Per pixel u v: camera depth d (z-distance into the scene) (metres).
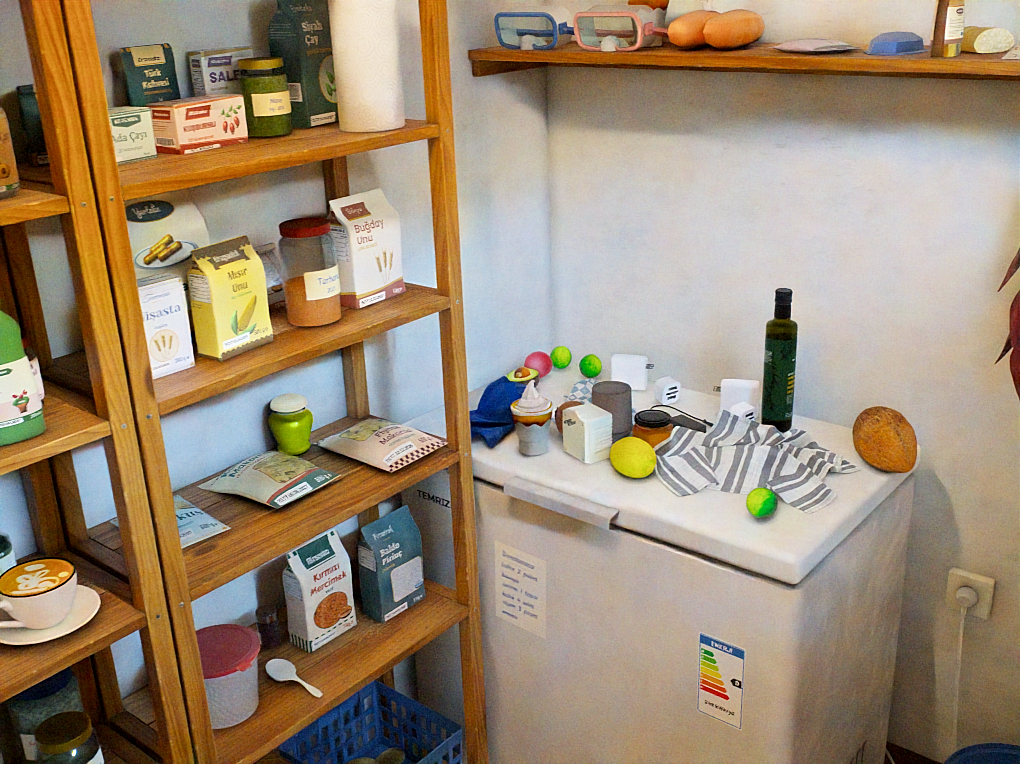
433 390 2.403
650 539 1.913
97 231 1.363
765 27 2.117
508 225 2.488
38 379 1.466
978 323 2.027
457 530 2.091
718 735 1.935
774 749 1.863
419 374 2.356
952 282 2.035
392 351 2.276
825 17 2.036
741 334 2.363
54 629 1.500
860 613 2.005
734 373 2.405
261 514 1.813
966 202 1.974
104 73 1.659
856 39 2.012
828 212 2.150
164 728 1.622
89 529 1.787
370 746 2.434
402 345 2.296
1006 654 2.193
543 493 1.990
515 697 2.271
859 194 2.098
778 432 2.105
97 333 1.392
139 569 1.517
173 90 1.695
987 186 1.943
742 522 1.825
